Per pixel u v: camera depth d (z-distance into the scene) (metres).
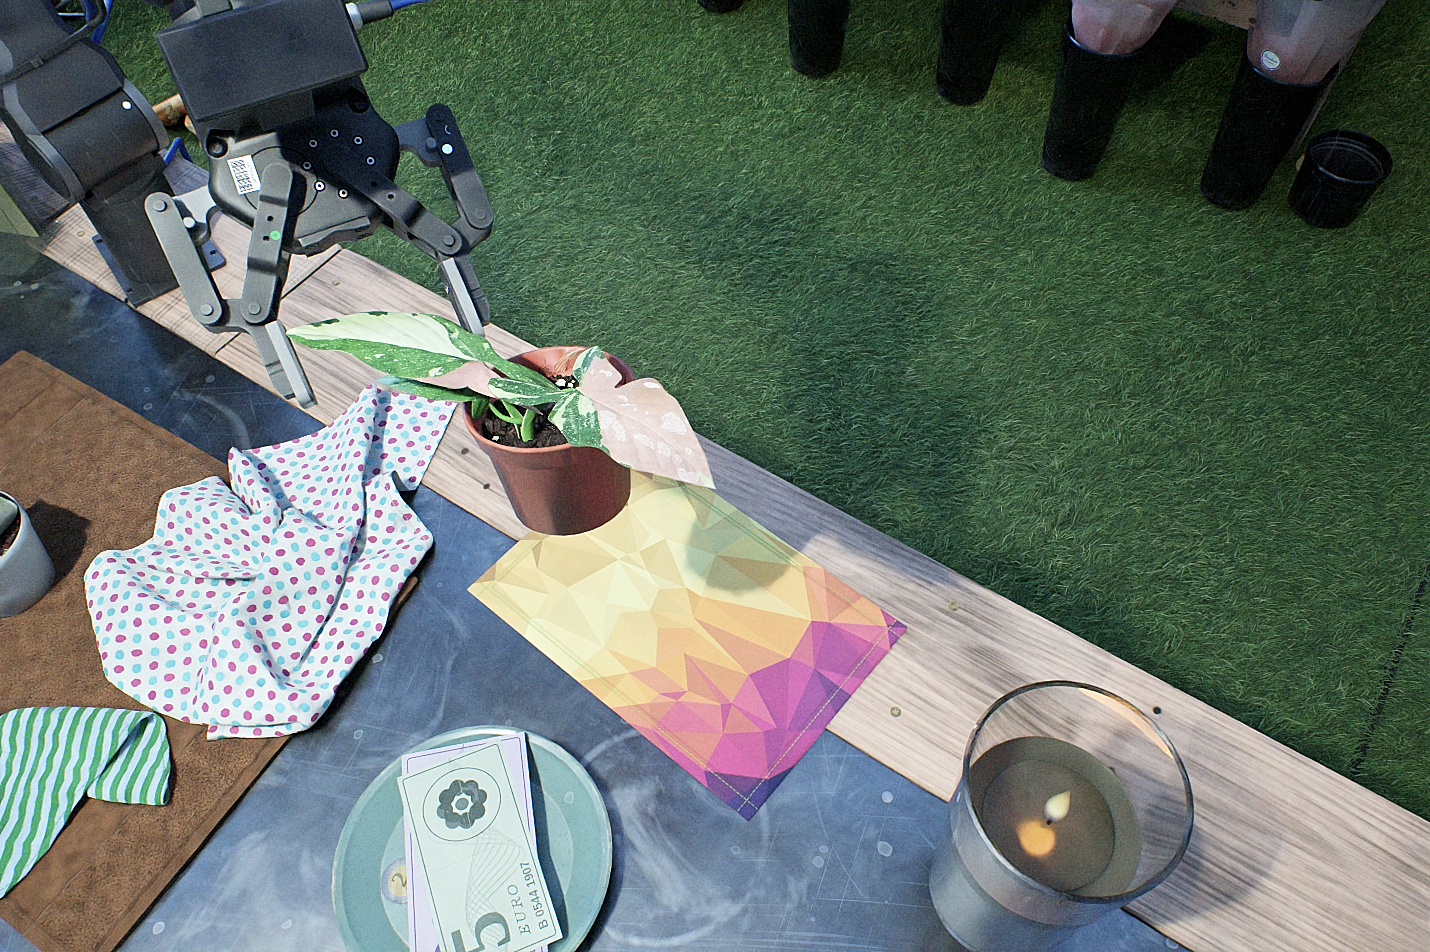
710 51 2.554
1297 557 1.780
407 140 0.507
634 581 0.739
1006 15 2.241
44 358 0.856
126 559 0.741
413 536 0.755
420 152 0.509
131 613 0.703
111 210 0.830
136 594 0.710
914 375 2.012
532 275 2.151
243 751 0.673
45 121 0.769
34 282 0.902
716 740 0.677
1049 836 0.527
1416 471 1.868
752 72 2.509
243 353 0.857
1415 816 0.648
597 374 0.484
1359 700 1.654
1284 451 1.895
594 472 0.500
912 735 0.679
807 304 2.104
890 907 0.623
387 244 2.215
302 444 0.806
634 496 0.777
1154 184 2.287
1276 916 0.618
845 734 0.680
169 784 0.662
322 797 0.661
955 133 2.384
